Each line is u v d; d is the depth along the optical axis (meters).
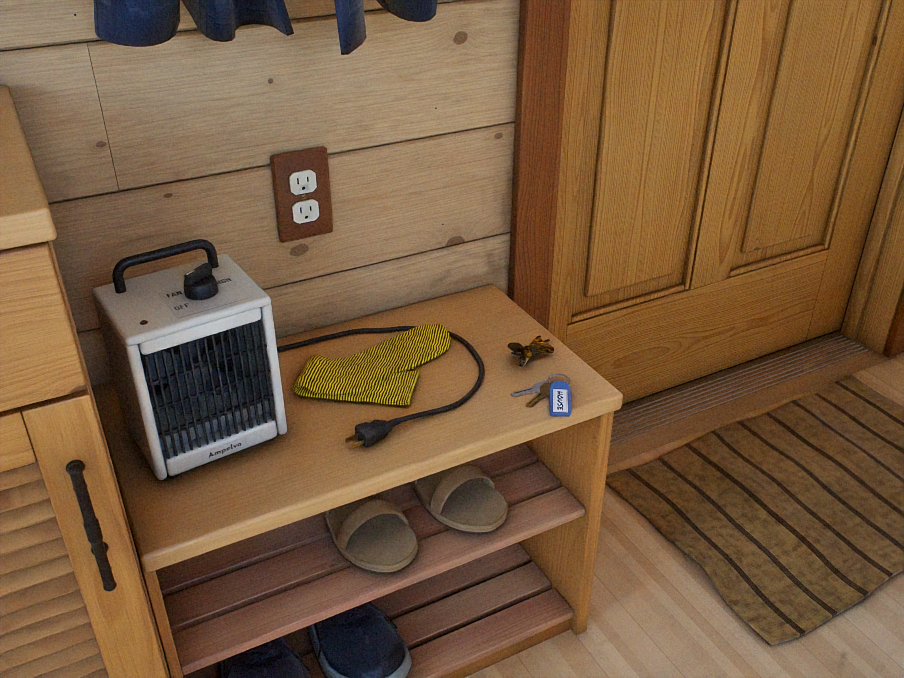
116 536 0.792
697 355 1.812
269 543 1.124
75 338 0.706
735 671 1.254
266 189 1.071
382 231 1.179
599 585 1.389
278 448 0.981
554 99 1.186
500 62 1.140
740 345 1.866
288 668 1.144
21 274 0.641
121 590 0.824
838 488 1.572
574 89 1.345
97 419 0.750
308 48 1.012
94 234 0.998
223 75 0.981
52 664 0.833
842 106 1.664
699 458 1.632
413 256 1.225
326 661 1.185
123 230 1.012
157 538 0.863
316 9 0.995
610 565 1.424
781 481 1.589
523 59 1.135
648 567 1.421
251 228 1.086
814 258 1.842
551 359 1.134
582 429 1.135
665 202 1.563
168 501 0.908
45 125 0.920
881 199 1.833
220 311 0.870
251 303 0.885
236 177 1.046
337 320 1.214
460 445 0.986
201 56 0.960
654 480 1.585
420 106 1.116
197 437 0.922
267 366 0.940
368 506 1.104
